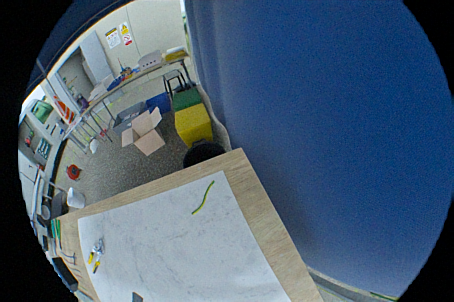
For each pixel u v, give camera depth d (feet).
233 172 1.248
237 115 2.144
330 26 0.322
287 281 0.633
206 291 0.583
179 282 0.605
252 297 0.554
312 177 0.937
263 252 0.828
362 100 0.366
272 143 1.607
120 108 6.316
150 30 4.934
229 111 2.521
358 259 0.363
